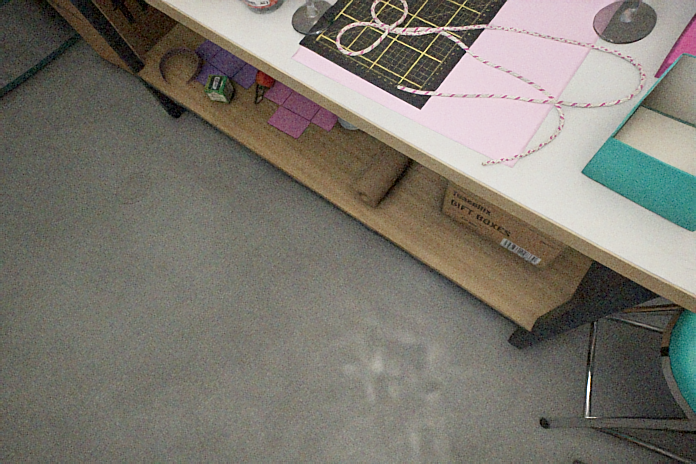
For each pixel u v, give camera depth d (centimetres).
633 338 128.2
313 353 135.8
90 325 147.2
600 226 49.7
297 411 130.1
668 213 48.2
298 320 140.1
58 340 146.5
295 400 131.3
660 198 47.3
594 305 73.7
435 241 117.2
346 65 62.0
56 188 169.2
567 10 61.5
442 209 118.3
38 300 152.6
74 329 147.3
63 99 185.3
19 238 162.5
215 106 142.4
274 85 142.9
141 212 161.5
